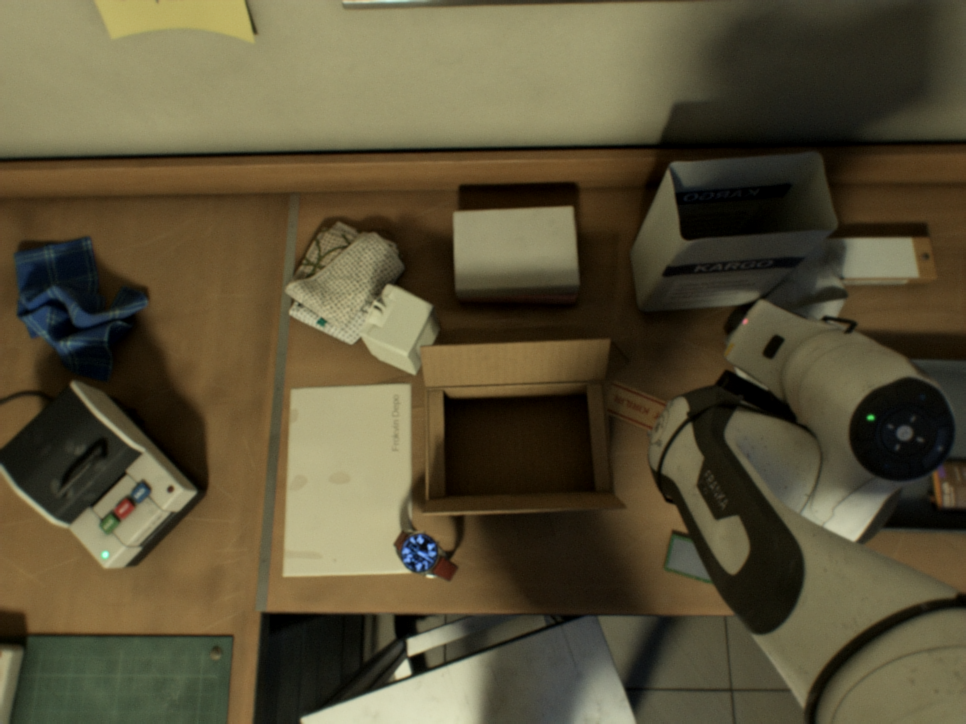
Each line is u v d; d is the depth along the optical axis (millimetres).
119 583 818
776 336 582
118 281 928
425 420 782
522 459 835
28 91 785
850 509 485
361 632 1593
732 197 785
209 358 892
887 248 872
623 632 1569
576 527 814
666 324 879
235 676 784
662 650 1555
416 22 681
